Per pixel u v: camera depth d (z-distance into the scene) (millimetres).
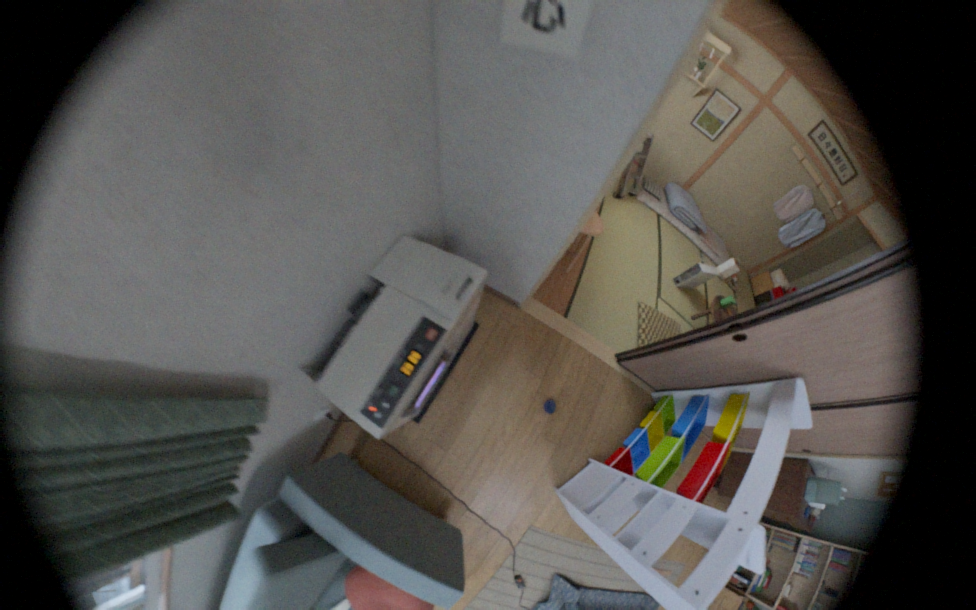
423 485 1004
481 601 756
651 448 940
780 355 289
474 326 1261
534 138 405
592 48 144
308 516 492
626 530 461
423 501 976
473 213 806
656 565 725
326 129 261
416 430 1093
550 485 997
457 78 322
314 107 209
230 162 162
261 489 587
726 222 1471
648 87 153
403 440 1075
